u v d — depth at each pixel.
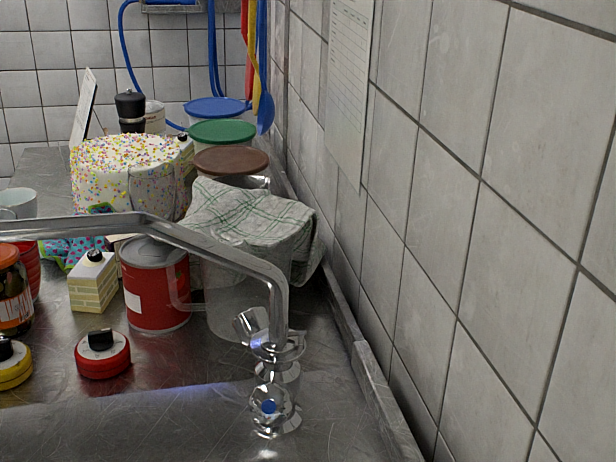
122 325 0.983
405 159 0.759
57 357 0.914
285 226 0.916
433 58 0.660
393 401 0.726
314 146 1.218
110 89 2.703
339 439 0.727
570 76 0.443
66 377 0.877
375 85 0.852
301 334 0.693
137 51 2.656
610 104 0.406
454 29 0.609
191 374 0.890
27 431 0.724
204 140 1.351
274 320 0.678
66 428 0.730
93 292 0.991
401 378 0.830
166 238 0.606
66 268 1.086
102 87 2.693
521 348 0.532
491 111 0.556
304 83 1.262
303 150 1.318
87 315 1.004
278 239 0.877
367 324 0.962
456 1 0.601
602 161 0.419
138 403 0.768
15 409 0.754
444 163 0.654
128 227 0.592
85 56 2.622
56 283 1.080
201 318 1.005
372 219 0.901
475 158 0.586
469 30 0.580
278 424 0.637
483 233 0.582
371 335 0.946
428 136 0.691
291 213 0.935
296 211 0.935
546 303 0.491
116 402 0.768
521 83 0.504
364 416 0.759
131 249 0.961
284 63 1.440
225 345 0.948
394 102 0.787
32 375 0.879
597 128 0.419
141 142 1.328
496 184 0.553
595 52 0.416
